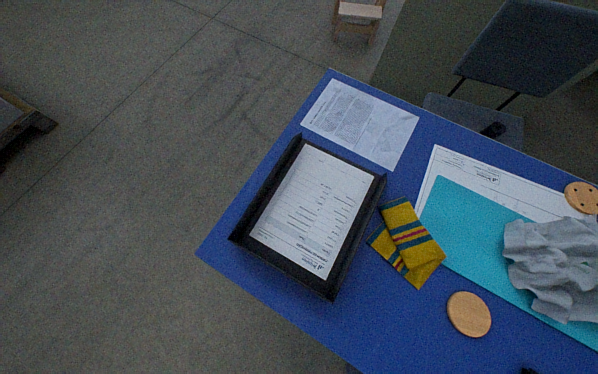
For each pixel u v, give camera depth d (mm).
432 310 473
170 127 1510
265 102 1579
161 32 1829
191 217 1296
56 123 1512
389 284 491
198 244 1243
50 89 1628
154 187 1361
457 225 531
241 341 1083
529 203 553
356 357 445
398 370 438
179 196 1340
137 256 1222
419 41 1203
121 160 1426
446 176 579
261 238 521
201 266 1203
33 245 1245
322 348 1072
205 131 1498
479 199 553
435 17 1081
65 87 1634
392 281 493
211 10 1920
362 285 491
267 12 1908
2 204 1328
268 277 497
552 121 1514
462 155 600
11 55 1747
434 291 486
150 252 1229
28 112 1376
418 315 470
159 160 1424
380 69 1456
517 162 592
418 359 444
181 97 1598
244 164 1412
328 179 572
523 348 449
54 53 1753
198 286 1169
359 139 618
